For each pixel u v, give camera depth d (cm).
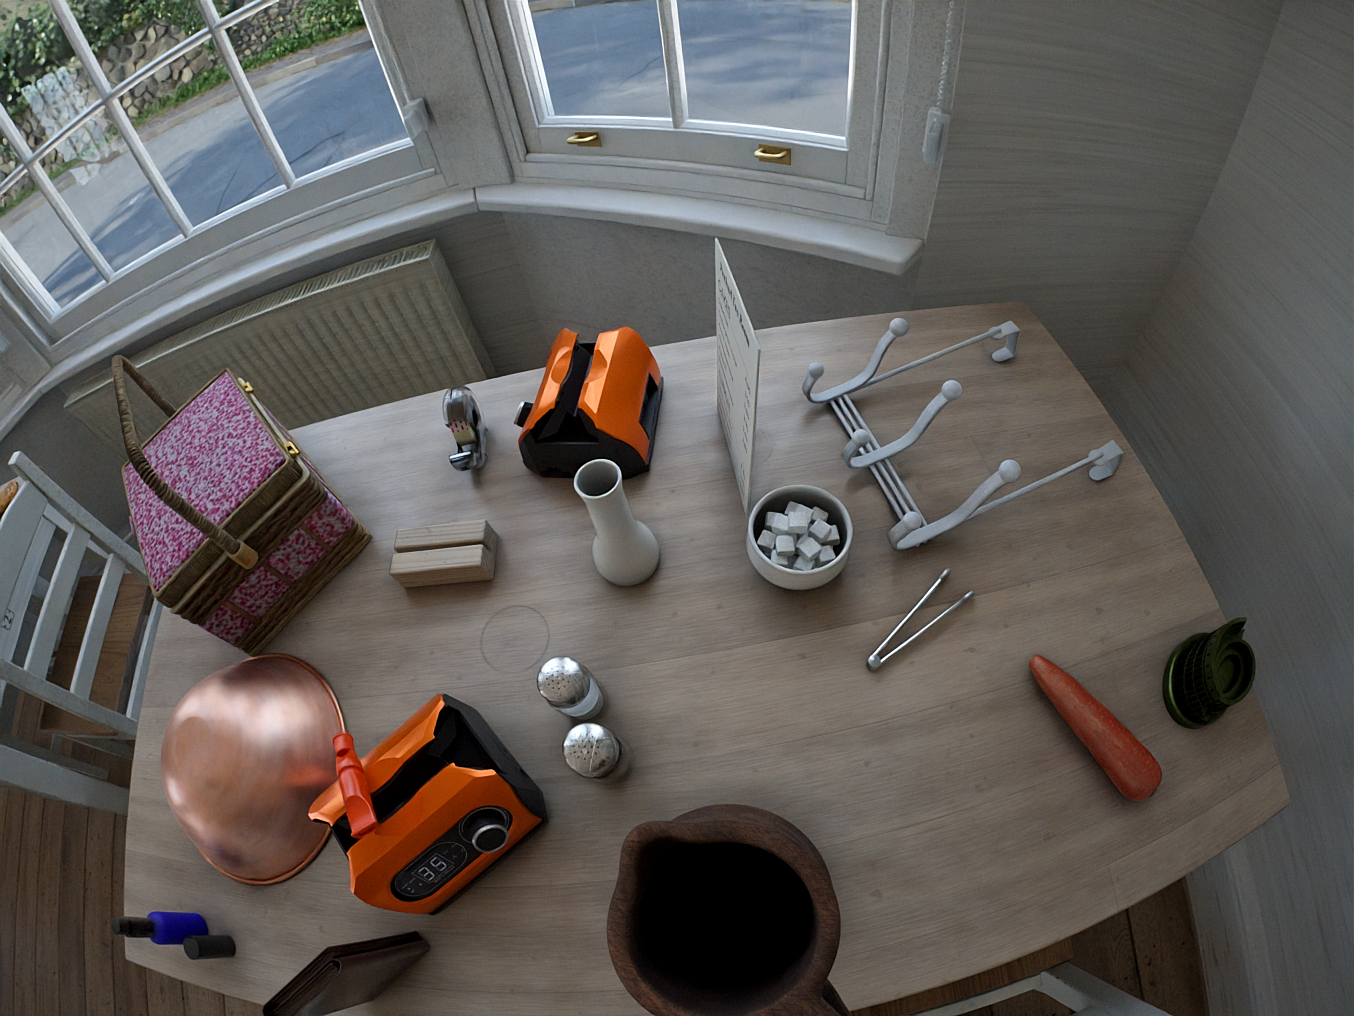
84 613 90.4
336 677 47.8
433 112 80.0
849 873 35.5
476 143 86.0
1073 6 39.9
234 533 42.3
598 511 42.1
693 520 53.5
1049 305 81.2
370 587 53.0
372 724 45.1
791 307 91.0
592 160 82.6
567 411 53.1
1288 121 39.8
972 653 43.4
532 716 44.6
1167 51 42.0
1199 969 64.3
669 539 52.7
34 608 118.7
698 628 47.6
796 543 46.5
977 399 58.3
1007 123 54.3
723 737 42.3
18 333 82.3
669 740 42.6
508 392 66.1
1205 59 41.4
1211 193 60.2
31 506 59.7
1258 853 59.9
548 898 36.4
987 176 61.0
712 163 76.4
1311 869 46.4
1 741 76.2
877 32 50.5
